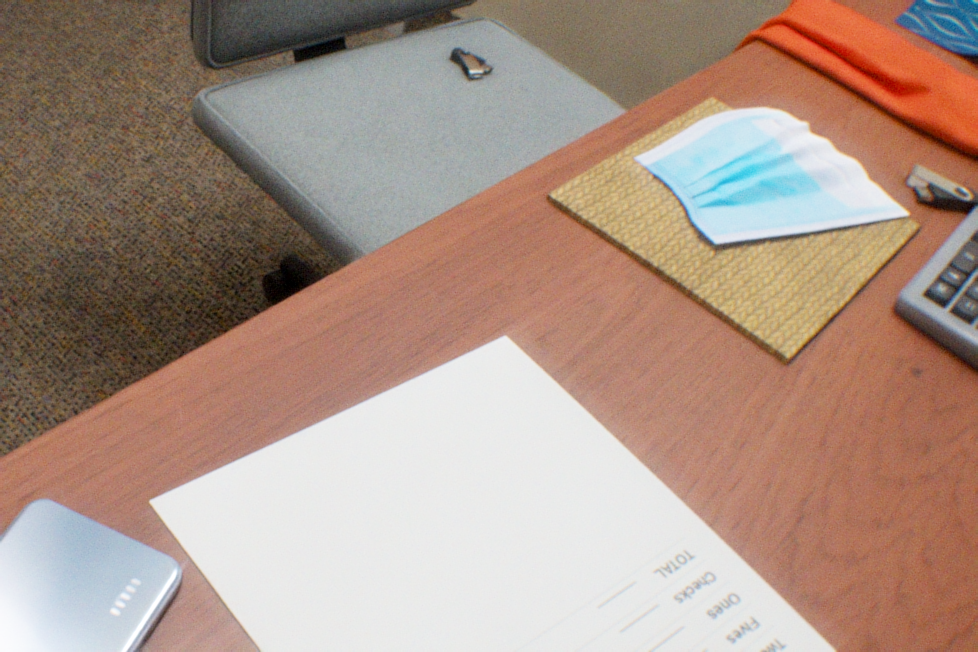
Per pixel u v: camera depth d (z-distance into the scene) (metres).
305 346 0.588
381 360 0.586
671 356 0.610
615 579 0.500
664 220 0.691
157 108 2.045
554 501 0.529
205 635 0.463
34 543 0.476
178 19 2.281
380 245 1.103
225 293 1.715
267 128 1.220
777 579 0.508
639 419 0.574
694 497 0.540
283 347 0.586
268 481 0.522
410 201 1.146
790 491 0.548
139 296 1.692
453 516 0.518
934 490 0.557
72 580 0.465
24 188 1.847
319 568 0.491
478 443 0.550
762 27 0.928
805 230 0.695
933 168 0.788
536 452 0.550
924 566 0.520
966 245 0.687
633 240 0.673
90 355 1.598
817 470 0.560
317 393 0.565
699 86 0.826
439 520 0.515
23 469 0.514
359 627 0.471
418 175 1.188
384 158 1.202
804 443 0.573
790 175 0.727
